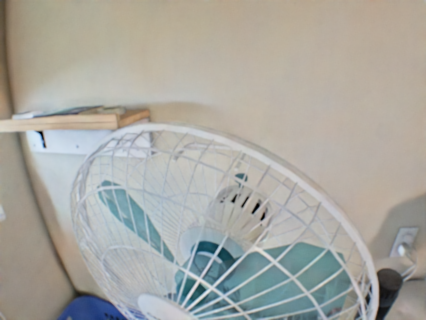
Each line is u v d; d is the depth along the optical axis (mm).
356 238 165
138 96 603
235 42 518
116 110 545
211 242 312
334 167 577
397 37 442
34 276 780
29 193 799
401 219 589
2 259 638
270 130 575
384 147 535
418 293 575
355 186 583
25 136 734
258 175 620
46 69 624
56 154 727
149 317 251
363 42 465
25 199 777
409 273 647
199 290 261
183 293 258
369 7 433
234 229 313
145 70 576
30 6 557
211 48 532
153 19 527
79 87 625
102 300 942
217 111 582
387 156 541
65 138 672
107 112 528
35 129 524
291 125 562
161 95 592
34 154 753
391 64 467
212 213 340
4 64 632
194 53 542
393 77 476
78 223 823
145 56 563
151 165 667
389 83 483
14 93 680
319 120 545
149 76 580
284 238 674
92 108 554
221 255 301
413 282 622
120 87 603
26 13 568
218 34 518
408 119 500
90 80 611
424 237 594
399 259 635
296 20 477
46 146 699
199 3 498
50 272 875
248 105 564
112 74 594
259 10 484
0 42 593
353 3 438
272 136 579
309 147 572
